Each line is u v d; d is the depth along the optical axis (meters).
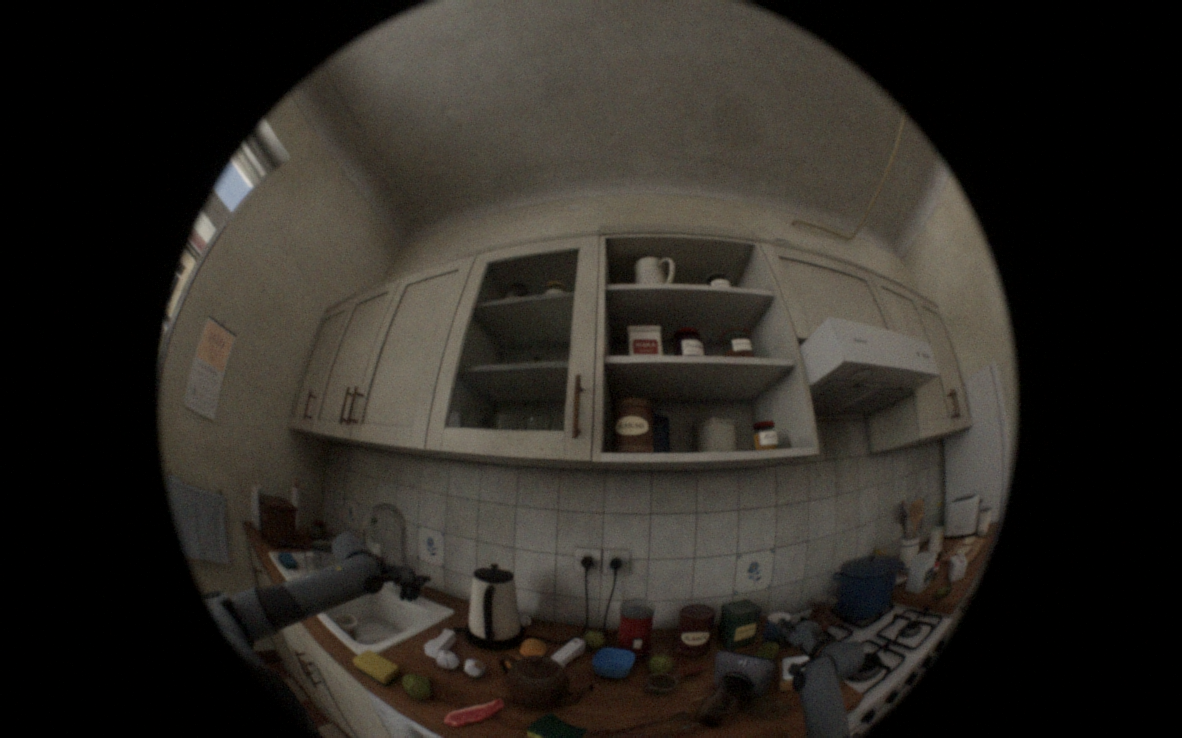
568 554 0.777
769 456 0.491
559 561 0.773
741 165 1.043
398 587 0.686
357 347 0.819
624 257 0.827
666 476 0.810
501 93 0.701
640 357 0.620
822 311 0.577
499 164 1.195
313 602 0.164
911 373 0.342
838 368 0.411
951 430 0.319
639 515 0.786
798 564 0.628
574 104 0.821
